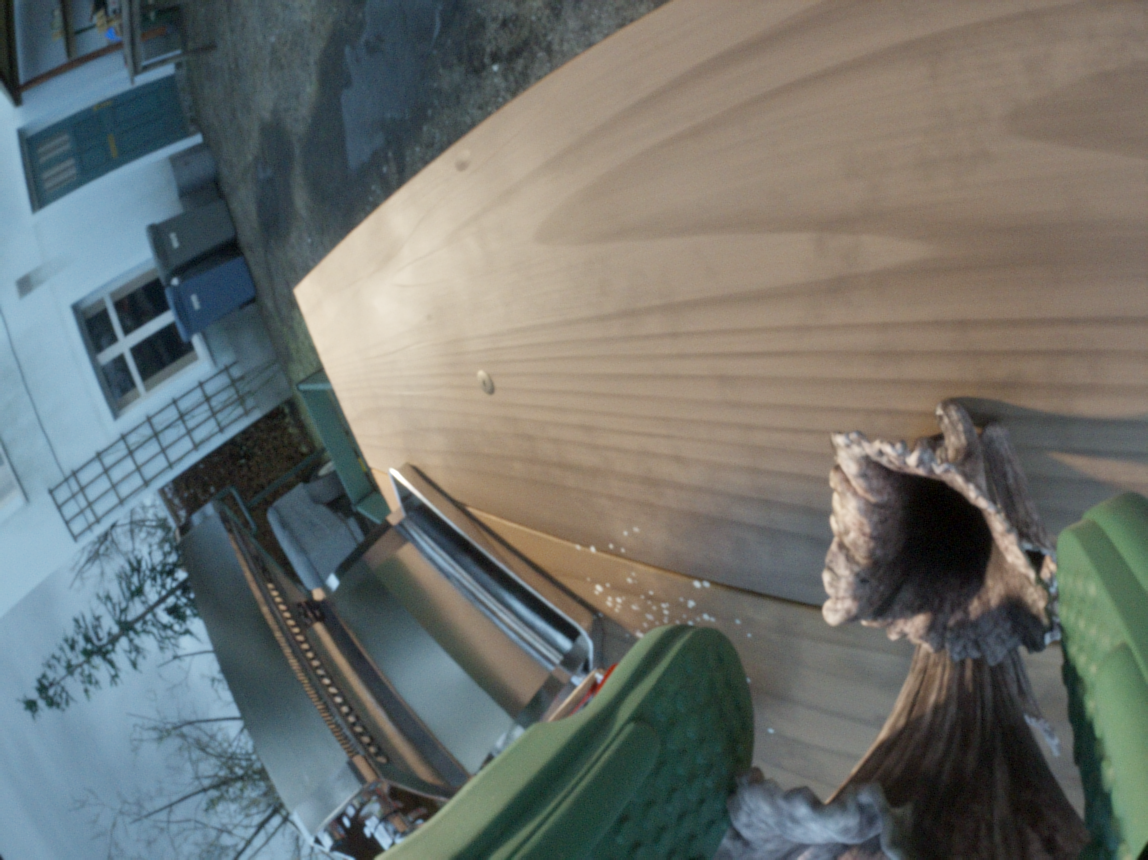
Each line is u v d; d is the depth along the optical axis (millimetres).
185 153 3281
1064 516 71
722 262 113
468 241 177
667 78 100
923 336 86
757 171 97
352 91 1481
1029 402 71
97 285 2968
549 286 159
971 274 73
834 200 88
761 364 118
